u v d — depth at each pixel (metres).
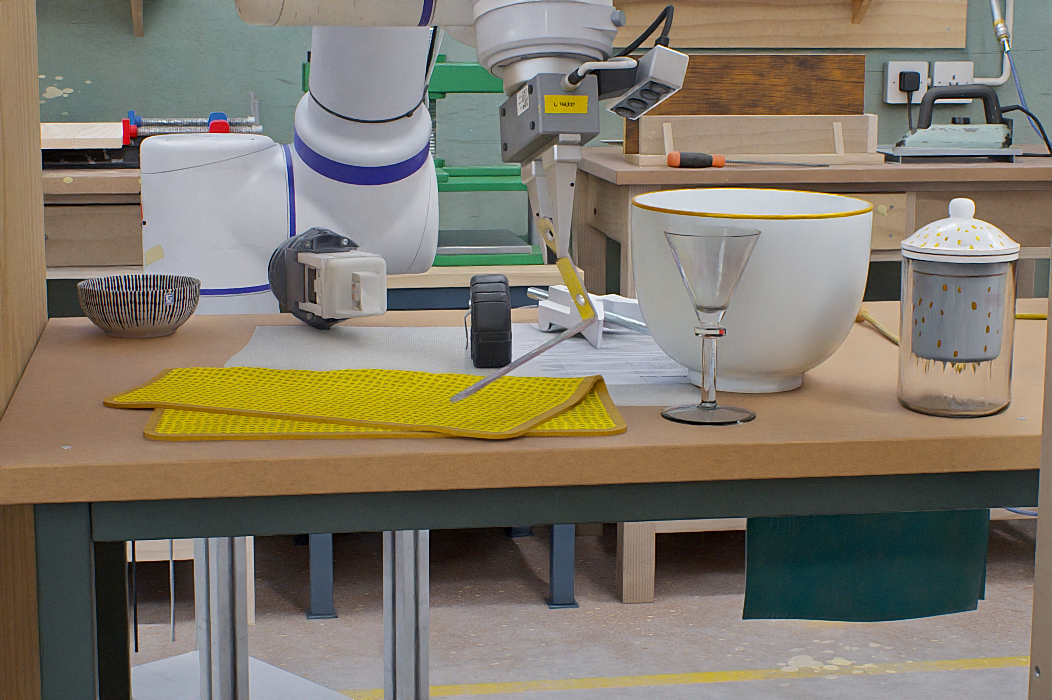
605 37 1.346
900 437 1.315
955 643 3.420
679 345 1.449
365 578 3.792
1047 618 1.246
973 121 4.193
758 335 1.416
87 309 1.687
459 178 3.622
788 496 1.342
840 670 3.278
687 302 1.423
